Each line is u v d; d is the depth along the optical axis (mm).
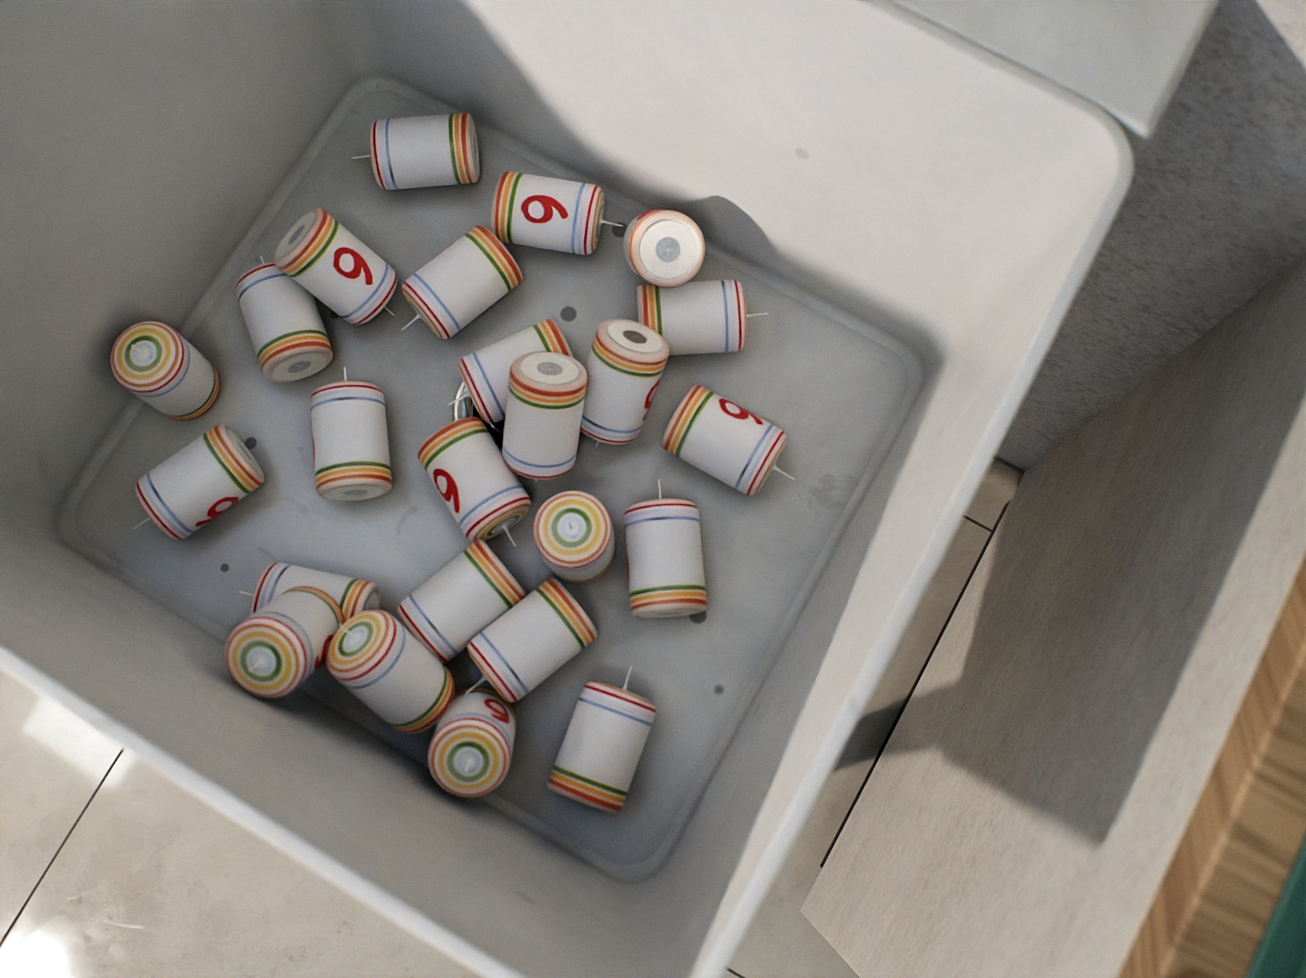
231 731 573
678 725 782
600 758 726
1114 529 832
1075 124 555
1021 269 656
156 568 807
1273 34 590
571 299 854
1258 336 740
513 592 762
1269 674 462
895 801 1047
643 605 755
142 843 1290
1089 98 547
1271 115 641
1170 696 574
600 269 859
